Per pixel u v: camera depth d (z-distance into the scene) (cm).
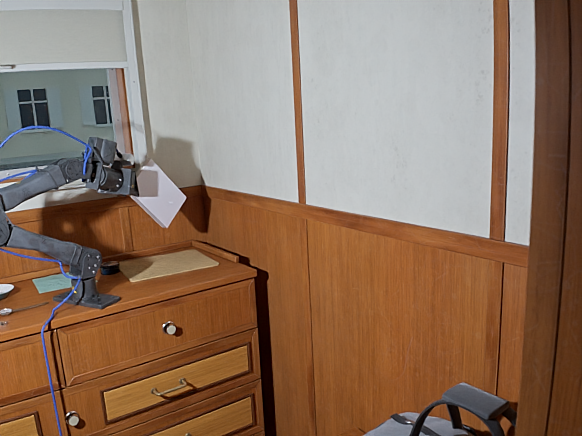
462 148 109.2
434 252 119.8
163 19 189.4
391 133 124.1
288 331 175.2
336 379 158.2
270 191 169.5
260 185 173.6
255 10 159.1
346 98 134.2
